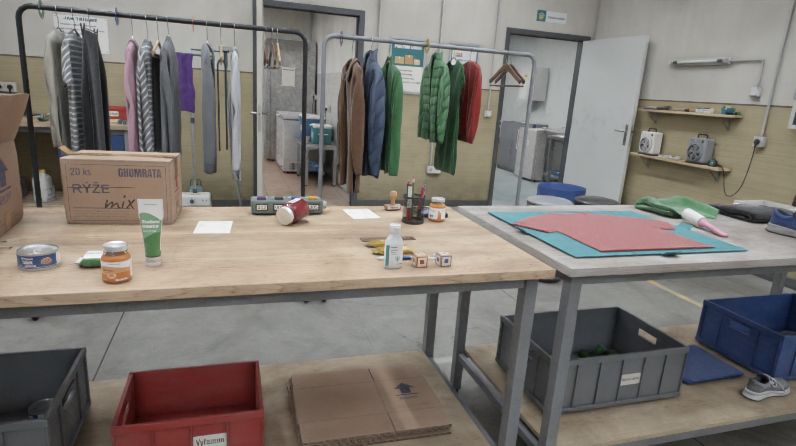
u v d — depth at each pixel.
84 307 1.143
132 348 2.571
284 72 8.633
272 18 9.061
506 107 10.564
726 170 4.595
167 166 1.594
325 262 1.387
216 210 1.855
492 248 1.618
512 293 3.635
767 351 2.228
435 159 3.664
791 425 2.301
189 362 2.480
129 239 1.467
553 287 3.807
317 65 8.762
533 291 1.491
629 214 2.231
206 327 2.839
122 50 4.865
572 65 8.511
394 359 2.198
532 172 8.561
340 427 1.682
